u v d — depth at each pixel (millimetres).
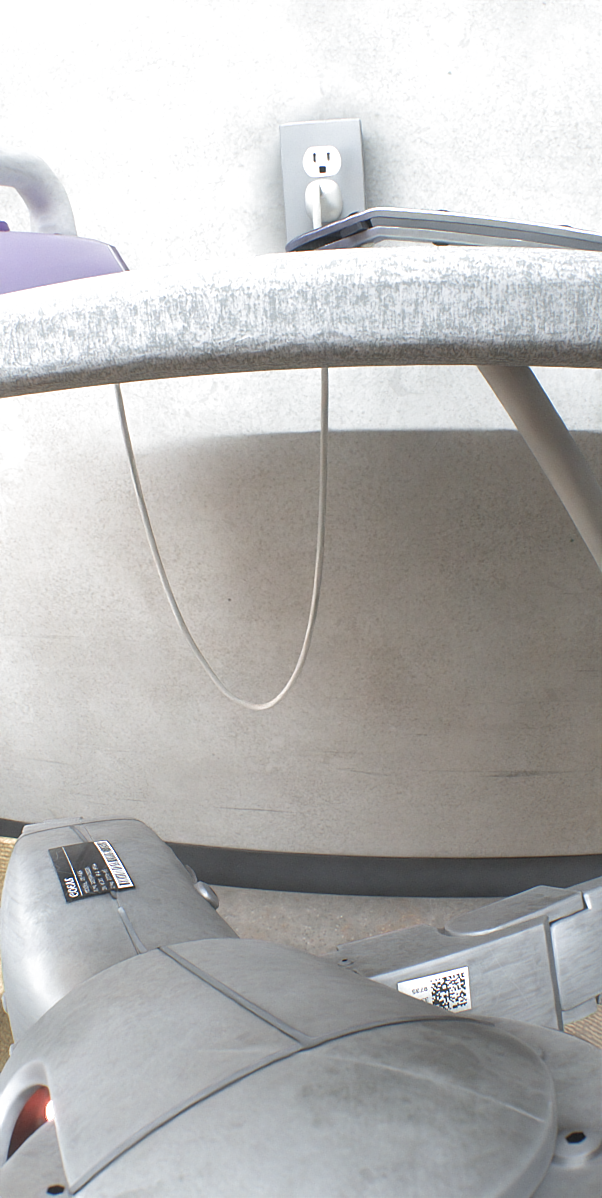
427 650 732
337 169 478
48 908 86
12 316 149
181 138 519
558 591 675
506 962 91
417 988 88
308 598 724
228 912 932
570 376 572
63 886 91
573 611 683
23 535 742
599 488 295
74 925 83
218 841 936
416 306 135
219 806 899
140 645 788
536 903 106
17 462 699
